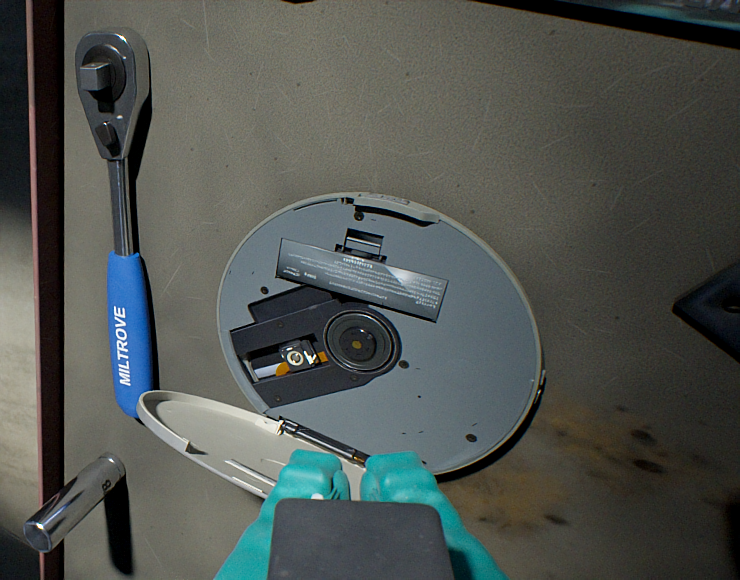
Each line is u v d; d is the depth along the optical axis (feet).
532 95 0.921
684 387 0.964
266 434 1.251
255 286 1.195
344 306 1.124
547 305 1.006
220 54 1.110
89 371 1.556
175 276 1.323
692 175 0.874
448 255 1.011
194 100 1.163
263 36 1.065
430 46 0.957
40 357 1.530
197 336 1.352
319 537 0.531
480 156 0.976
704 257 0.899
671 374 0.966
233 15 1.077
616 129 0.892
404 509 0.546
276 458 1.133
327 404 1.213
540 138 0.934
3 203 5.398
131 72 1.160
